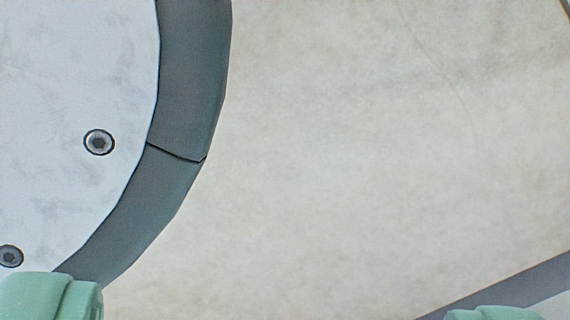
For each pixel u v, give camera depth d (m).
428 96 0.592
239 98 0.593
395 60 0.581
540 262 0.649
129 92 0.297
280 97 0.593
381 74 0.585
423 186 0.622
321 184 0.621
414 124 0.601
